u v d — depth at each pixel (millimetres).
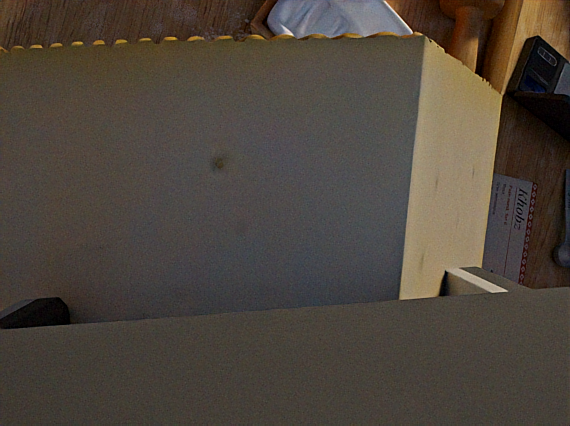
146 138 91
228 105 83
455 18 508
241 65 81
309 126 78
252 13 433
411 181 74
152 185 92
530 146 564
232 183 86
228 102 83
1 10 361
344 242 79
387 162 74
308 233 81
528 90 538
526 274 571
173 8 407
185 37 412
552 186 580
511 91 539
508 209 554
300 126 79
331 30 437
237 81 82
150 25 401
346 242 79
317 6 429
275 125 81
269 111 81
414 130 72
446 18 511
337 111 76
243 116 83
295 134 80
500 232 551
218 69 83
